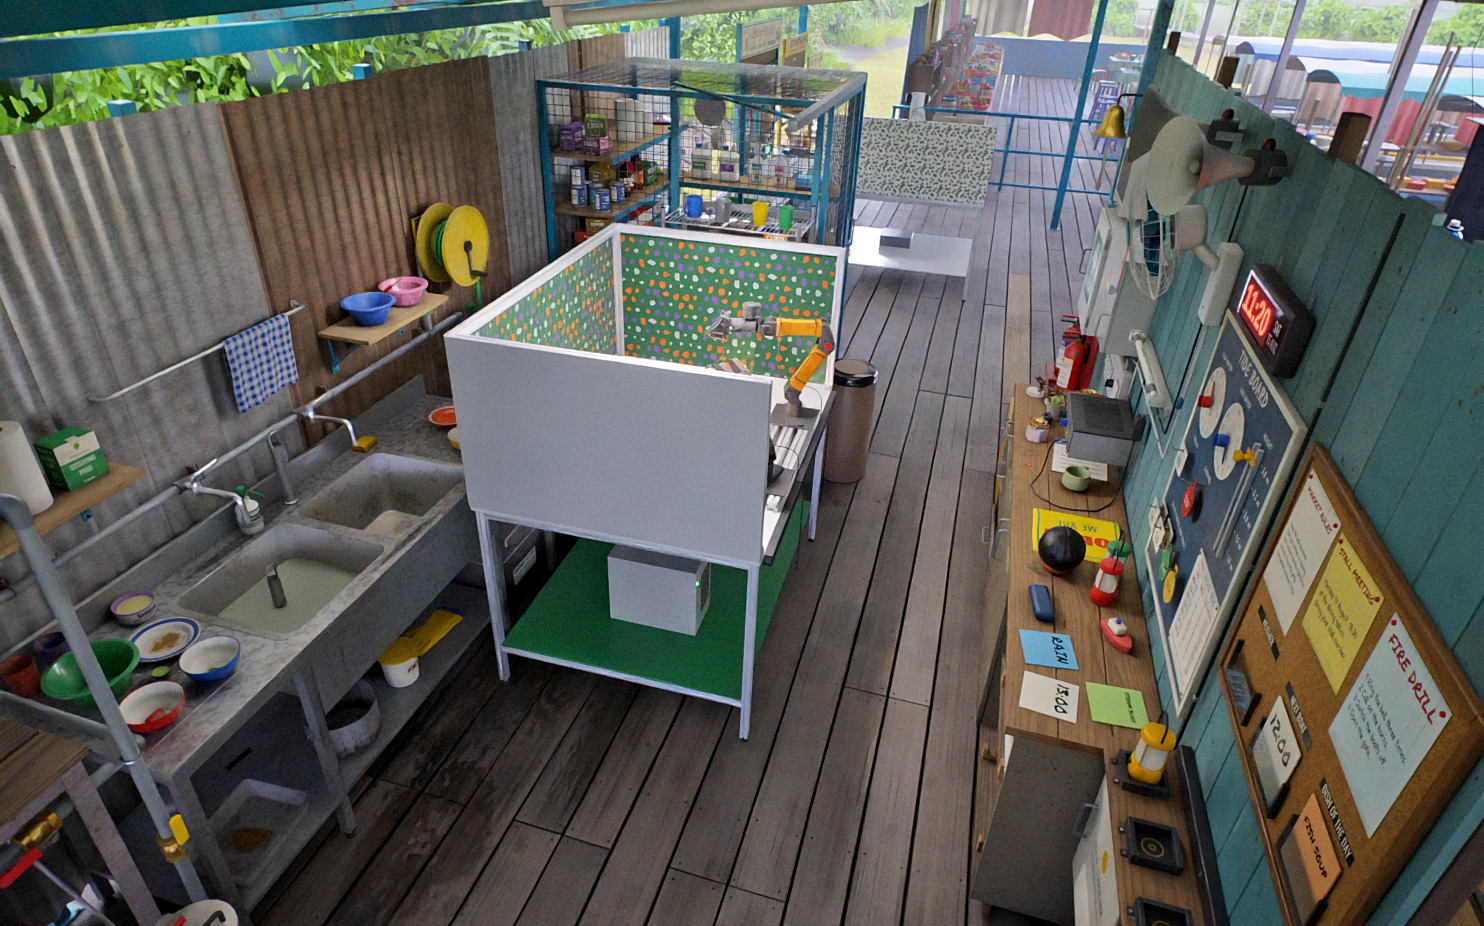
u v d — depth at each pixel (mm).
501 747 3260
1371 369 1528
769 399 2537
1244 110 2615
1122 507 3245
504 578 3641
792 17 23813
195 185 2614
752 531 2789
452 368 2801
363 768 2899
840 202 4777
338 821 2967
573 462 2853
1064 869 2517
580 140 4667
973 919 2729
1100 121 10640
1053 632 2627
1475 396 1209
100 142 2310
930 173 7200
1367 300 1561
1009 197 11132
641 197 5011
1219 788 1873
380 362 3509
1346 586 1447
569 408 2750
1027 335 7022
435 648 3400
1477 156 9305
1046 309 7564
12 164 2119
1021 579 2848
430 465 3390
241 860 2594
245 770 2877
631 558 3400
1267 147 2117
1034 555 2966
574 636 3467
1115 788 2026
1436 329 1342
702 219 4205
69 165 2253
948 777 3198
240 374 2812
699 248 3887
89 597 2488
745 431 2612
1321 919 1342
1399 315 1463
